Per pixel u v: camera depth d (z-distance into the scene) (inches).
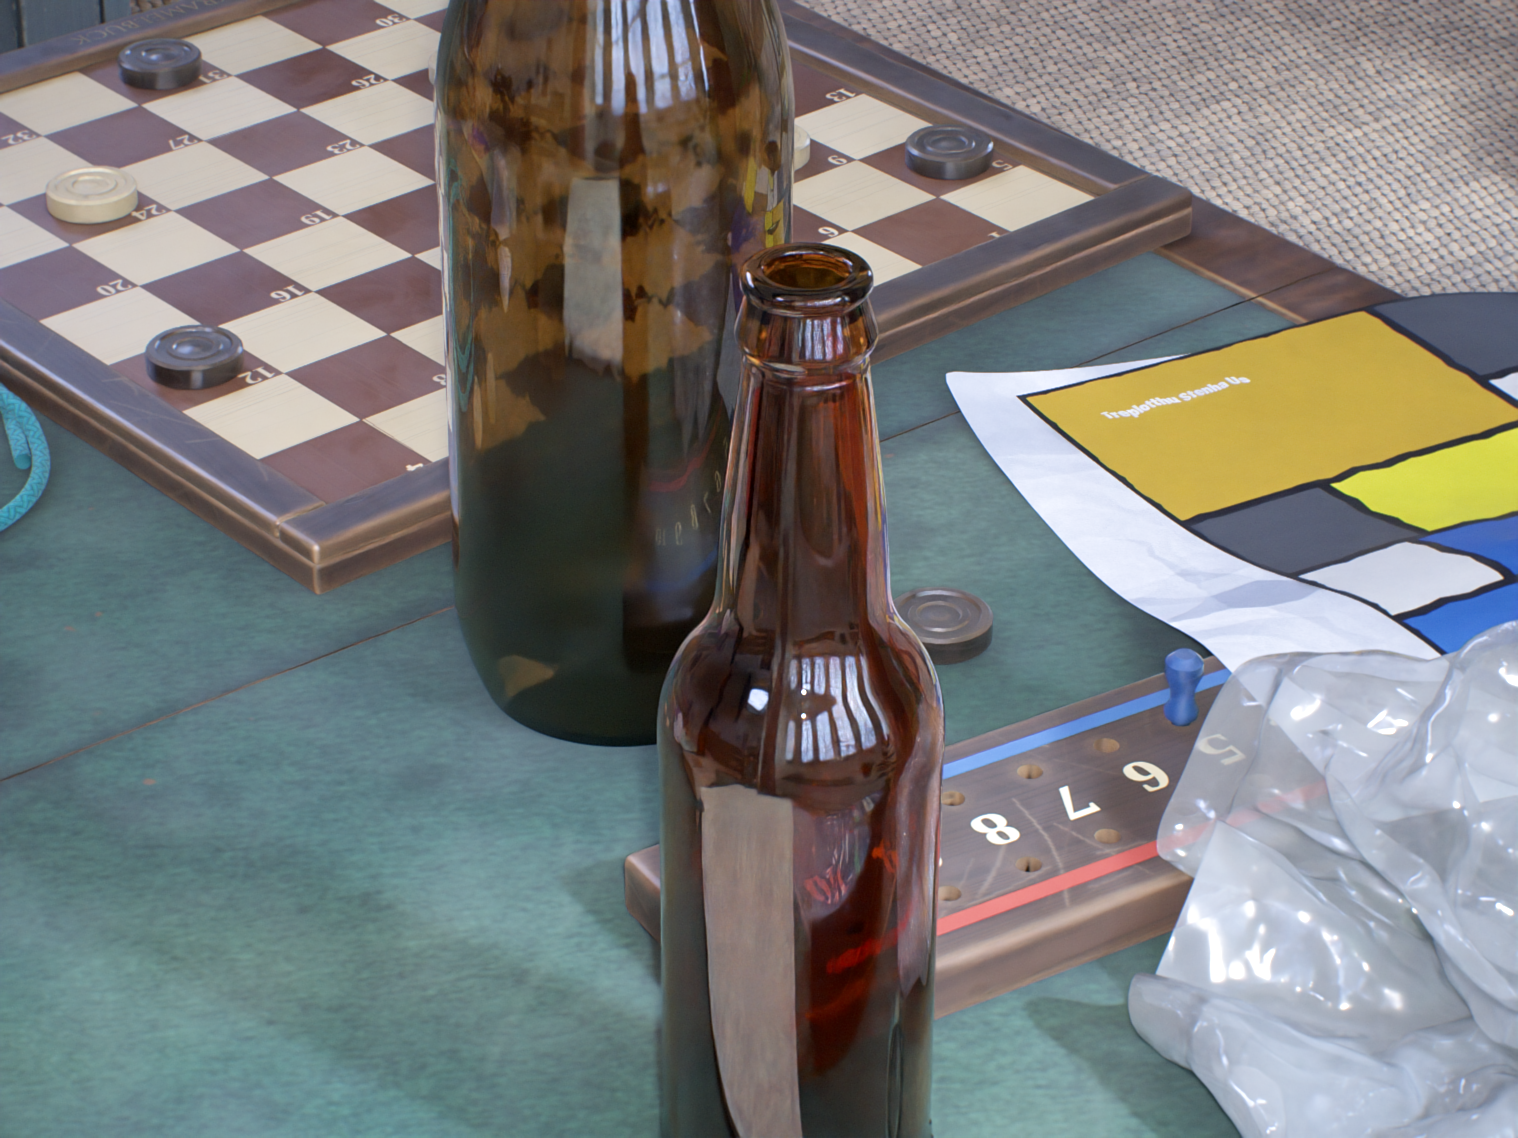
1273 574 43.61
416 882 38.93
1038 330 49.36
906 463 46.37
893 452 46.60
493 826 39.78
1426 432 46.99
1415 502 45.33
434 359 47.70
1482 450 46.60
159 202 51.53
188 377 46.87
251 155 52.82
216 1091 36.05
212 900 38.65
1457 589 42.39
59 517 45.18
